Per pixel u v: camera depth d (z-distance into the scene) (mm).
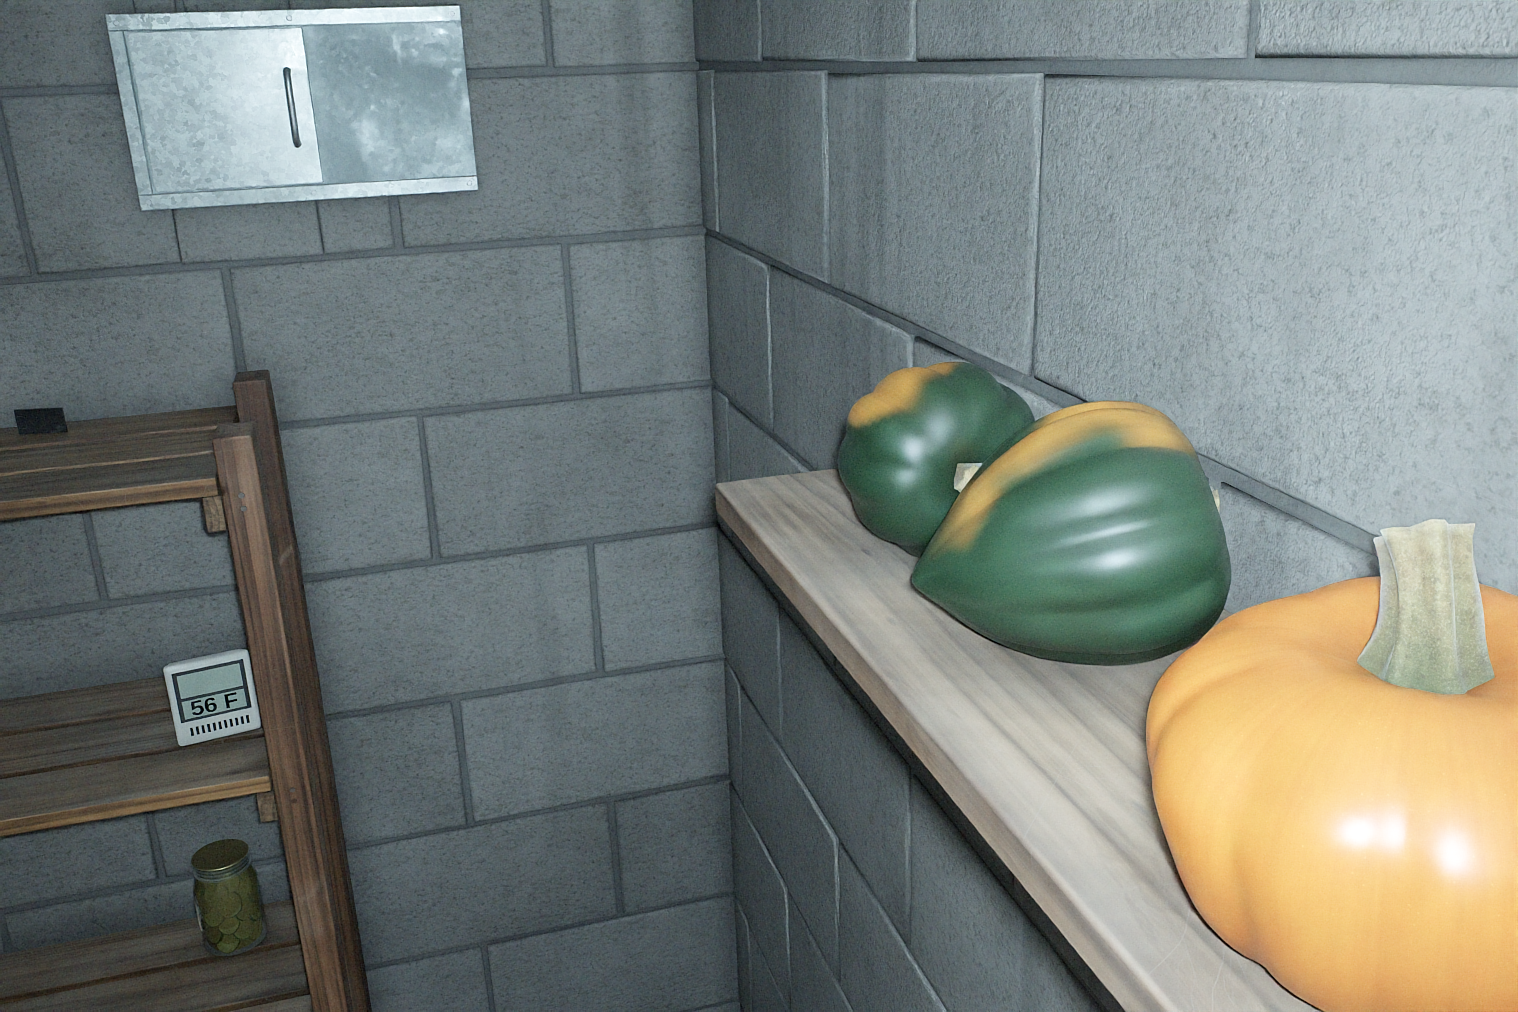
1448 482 537
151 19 1434
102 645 1641
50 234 1482
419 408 1662
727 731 1927
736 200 1518
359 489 1671
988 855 1047
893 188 1063
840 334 1232
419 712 1788
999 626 608
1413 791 355
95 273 1512
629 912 1989
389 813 1821
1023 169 851
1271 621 436
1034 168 838
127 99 1451
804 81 1239
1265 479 650
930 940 1200
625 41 1594
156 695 1607
